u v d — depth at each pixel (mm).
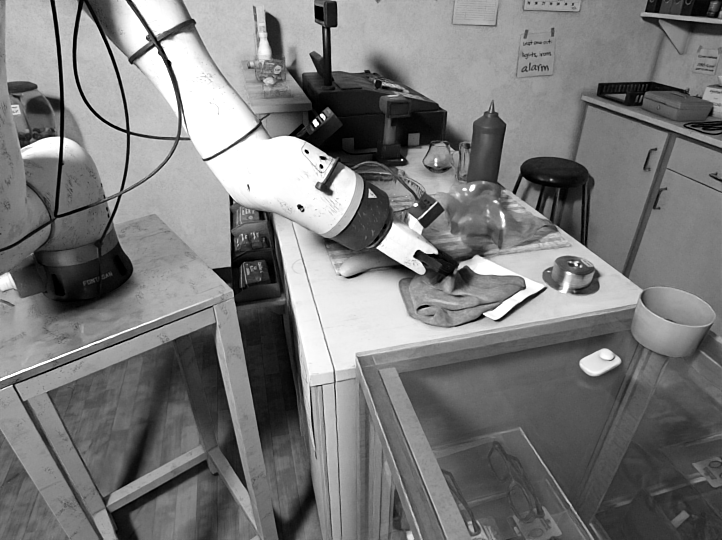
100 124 2009
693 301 694
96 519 1287
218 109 652
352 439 783
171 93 641
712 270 1906
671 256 2095
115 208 753
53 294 794
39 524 1409
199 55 634
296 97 1352
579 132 2627
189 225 2345
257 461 1069
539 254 979
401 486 506
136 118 2034
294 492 1513
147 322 750
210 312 821
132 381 1932
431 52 2201
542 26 2265
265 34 1671
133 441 1678
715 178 1839
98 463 1598
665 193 2082
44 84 1880
